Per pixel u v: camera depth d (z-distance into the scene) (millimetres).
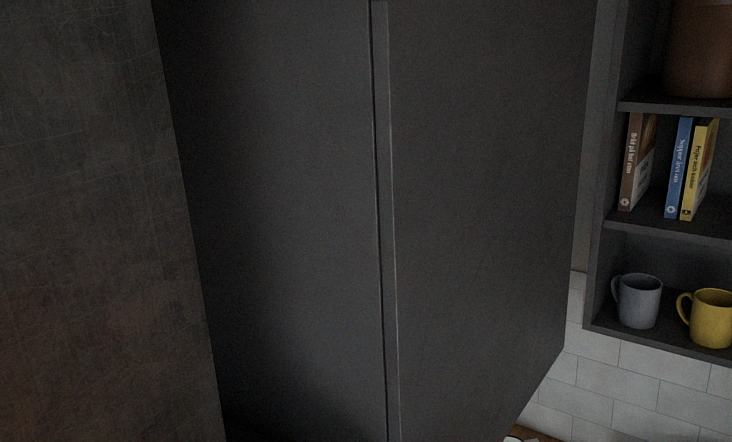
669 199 1309
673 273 1539
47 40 425
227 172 772
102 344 504
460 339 876
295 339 815
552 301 1231
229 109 731
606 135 1257
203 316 589
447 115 717
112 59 466
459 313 856
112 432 529
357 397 789
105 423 521
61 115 442
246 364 893
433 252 754
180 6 715
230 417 963
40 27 420
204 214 825
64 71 438
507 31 810
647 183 1462
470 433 979
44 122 433
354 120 641
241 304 850
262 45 671
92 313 491
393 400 758
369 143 641
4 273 430
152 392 556
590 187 1591
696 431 1669
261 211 764
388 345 730
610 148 1265
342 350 774
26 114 423
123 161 488
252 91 702
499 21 785
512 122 885
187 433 601
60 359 477
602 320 1434
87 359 495
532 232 1051
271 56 670
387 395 761
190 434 605
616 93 1220
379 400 769
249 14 666
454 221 788
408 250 701
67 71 440
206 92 742
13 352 446
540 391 1885
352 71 621
